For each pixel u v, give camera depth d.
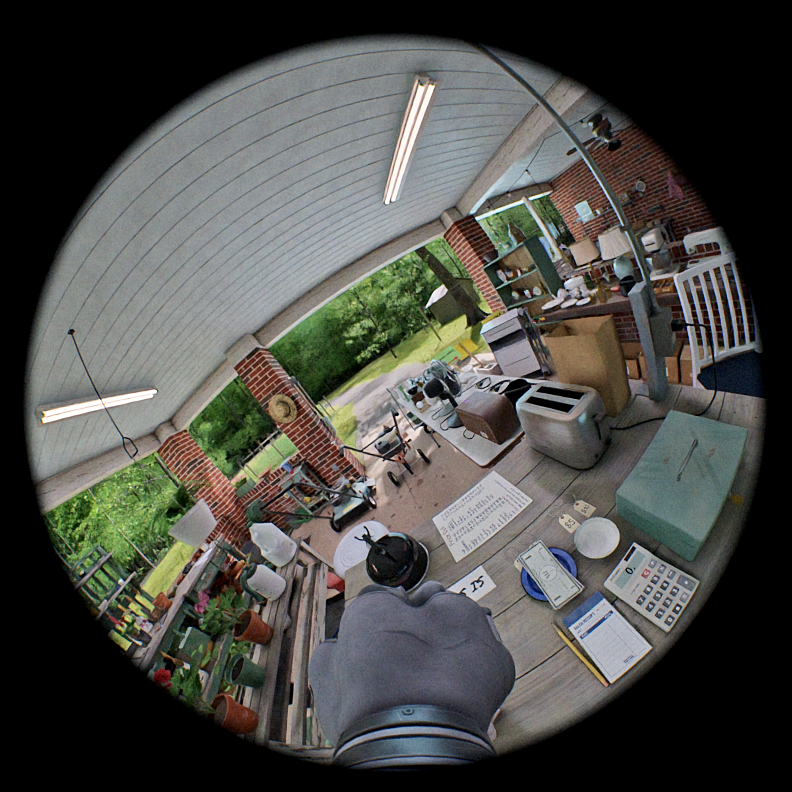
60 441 0.683
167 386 1.798
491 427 0.877
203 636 0.931
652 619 0.137
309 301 2.667
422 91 0.539
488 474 0.743
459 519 0.651
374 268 2.752
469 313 8.996
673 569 0.167
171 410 2.310
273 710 0.325
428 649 0.067
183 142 0.316
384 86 0.497
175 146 0.307
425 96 0.589
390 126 0.799
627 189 1.807
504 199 2.884
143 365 1.221
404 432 2.766
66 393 0.602
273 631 0.570
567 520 0.421
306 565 1.142
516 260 2.442
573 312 1.589
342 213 1.517
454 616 0.084
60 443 0.688
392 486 2.517
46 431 0.519
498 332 2.177
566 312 1.628
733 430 0.166
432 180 1.657
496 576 0.423
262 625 0.549
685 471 0.223
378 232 2.256
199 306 1.313
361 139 0.826
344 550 1.048
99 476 1.197
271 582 0.753
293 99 0.408
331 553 2.030
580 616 0.231
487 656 0.061
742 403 0.195
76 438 0.858
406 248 2.776
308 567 1.130
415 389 1.972
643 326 0.383
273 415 2.571
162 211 0.506
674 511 0.201
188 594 1.081
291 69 0.269
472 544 0.543
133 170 0.260
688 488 0.201
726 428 0.182
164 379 1.652
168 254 0.728
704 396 0.307
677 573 0.157
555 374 2.250
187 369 1.916
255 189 0.788
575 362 0.581
